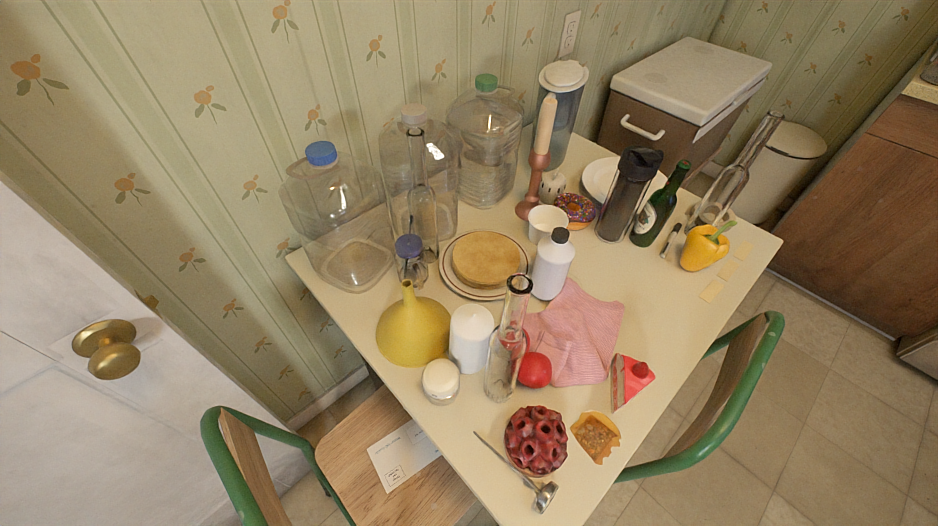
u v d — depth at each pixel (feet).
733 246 2.930
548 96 2.842
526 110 3.901
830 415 4.542
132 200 1.945
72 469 1.990
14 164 1.580
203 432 1.726
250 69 1.977
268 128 2.211
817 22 5.375
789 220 5.204
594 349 2.229
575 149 3.725
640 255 2.848
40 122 1.563
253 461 1.964
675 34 5.355
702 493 3.988
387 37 2.400
